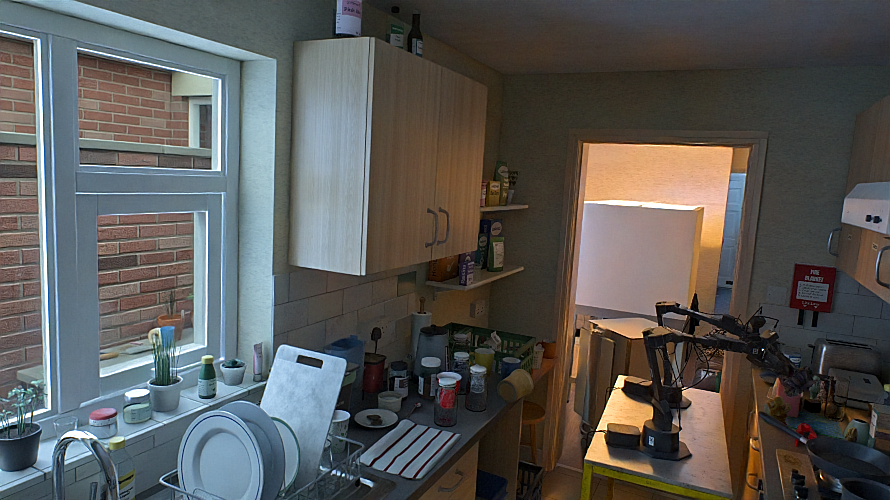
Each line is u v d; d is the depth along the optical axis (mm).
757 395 2475
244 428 1302
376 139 1754
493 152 3425
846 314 2784
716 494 1847
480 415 2098
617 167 6752
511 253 3532
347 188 1777
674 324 4233
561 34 2439
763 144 2867
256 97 1818
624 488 3387
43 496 1275
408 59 1870
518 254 3513
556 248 3403
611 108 3195
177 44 1626
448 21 2338
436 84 2057
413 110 1933
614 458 2023
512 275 3542
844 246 2601
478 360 2489
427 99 2010
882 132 2157
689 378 5431
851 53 2473
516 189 3483
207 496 1351
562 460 3684
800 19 2039
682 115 3037
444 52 2740
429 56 2616
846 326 2786
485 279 2926
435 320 2963
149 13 1381
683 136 3027
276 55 1767
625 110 3163
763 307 2938
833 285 2756
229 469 1333
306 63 1806
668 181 6516
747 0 1871
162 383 1614
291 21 1809
